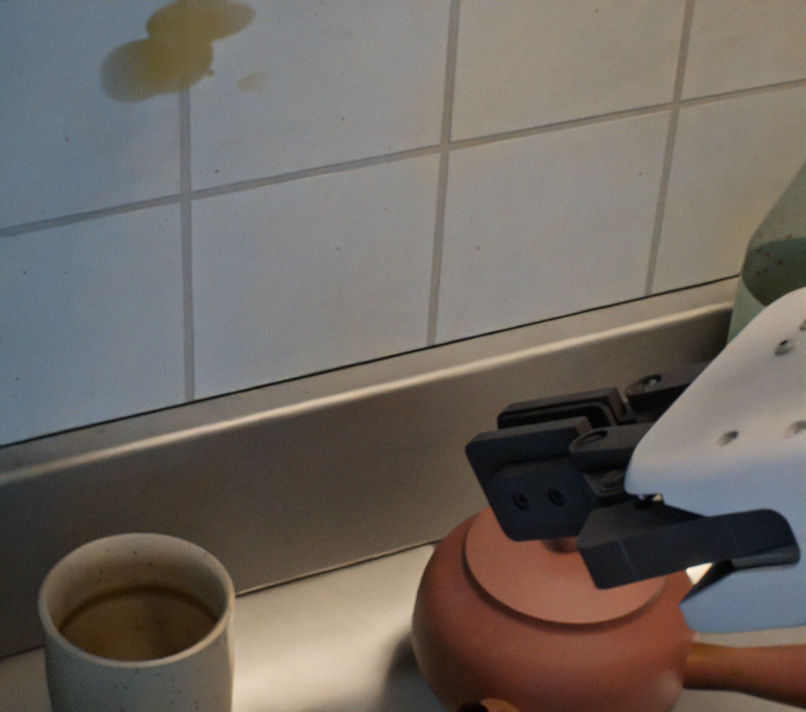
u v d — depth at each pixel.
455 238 0.703
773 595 0.403
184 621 0.660
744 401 0.414
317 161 0.656
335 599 0.738
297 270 0.679
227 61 0.616
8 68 0.583
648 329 0.750
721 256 0.772
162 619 0.663
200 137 0.629
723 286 0.774
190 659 0.598
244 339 0.687
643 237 0.746
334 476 0.720
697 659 0.648
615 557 0.420
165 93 0.613
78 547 0.684
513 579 0.639
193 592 0.648
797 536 0.392
